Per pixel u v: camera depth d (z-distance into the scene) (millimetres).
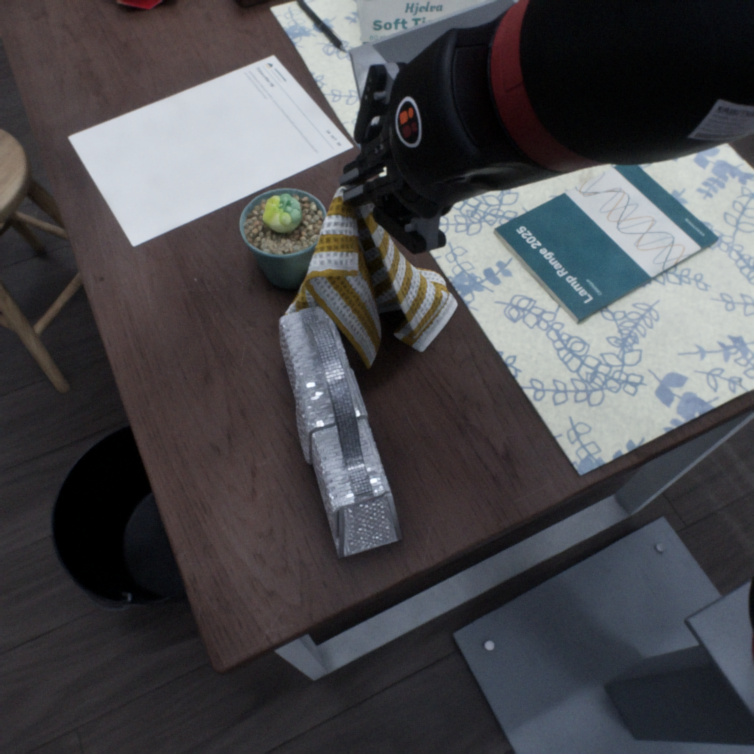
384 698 1195
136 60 904
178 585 1283
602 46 235
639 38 225
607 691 1183
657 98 233
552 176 326
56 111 855
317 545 589
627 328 695
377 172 487
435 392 662
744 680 647
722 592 1286
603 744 1148
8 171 1200
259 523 598
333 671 1216
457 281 724
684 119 236
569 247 736
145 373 671
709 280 725
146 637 1242
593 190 776
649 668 1065
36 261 1664
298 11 951
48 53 910
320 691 1200
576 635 1233
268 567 579
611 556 1303
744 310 706
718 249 746
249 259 741
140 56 908
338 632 1248
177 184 794
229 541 590
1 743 1158
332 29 915
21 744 1158
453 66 287
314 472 621
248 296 717
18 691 1198
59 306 1406
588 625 1242
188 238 755
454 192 379
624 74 235
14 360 1527
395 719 1179
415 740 1163
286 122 846
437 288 676
